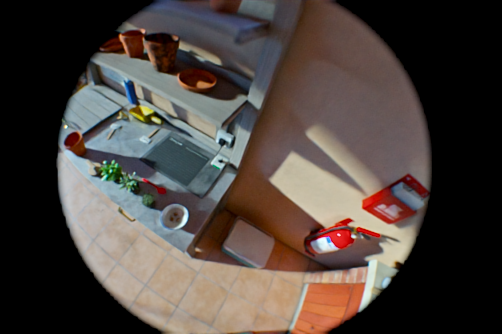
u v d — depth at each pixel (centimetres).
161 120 96.6
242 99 60.1
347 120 56.5
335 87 51.0
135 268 124.4
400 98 42.8
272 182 103.3
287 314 130.1
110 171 66.3
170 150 93.3
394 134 51.0
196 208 79.2
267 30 41.6
